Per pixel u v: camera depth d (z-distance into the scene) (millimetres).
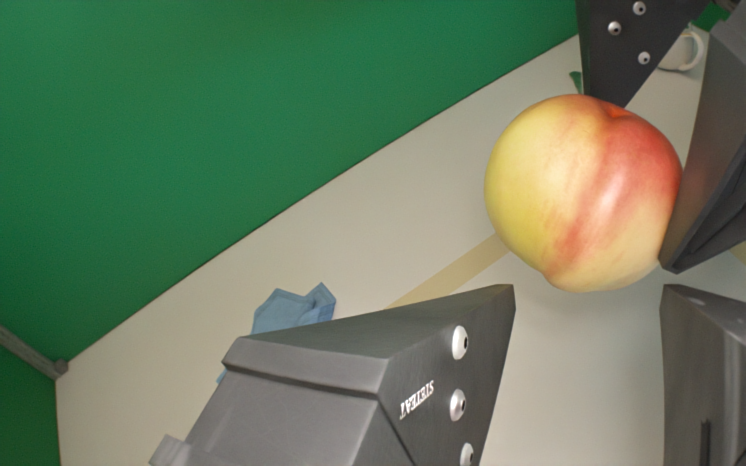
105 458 466
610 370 369
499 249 492
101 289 565
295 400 56
